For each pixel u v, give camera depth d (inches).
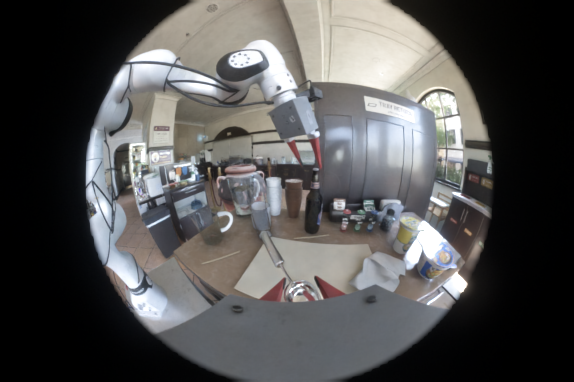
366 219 17.06
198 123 175.99
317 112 19.48
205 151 196.03
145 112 49.64
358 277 7.26
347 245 12.53
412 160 15.82
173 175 44.73
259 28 24.26
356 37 23.73
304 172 144.14
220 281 7.25
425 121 12.06
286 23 22.08
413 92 39.91
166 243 30.08
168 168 41.00
